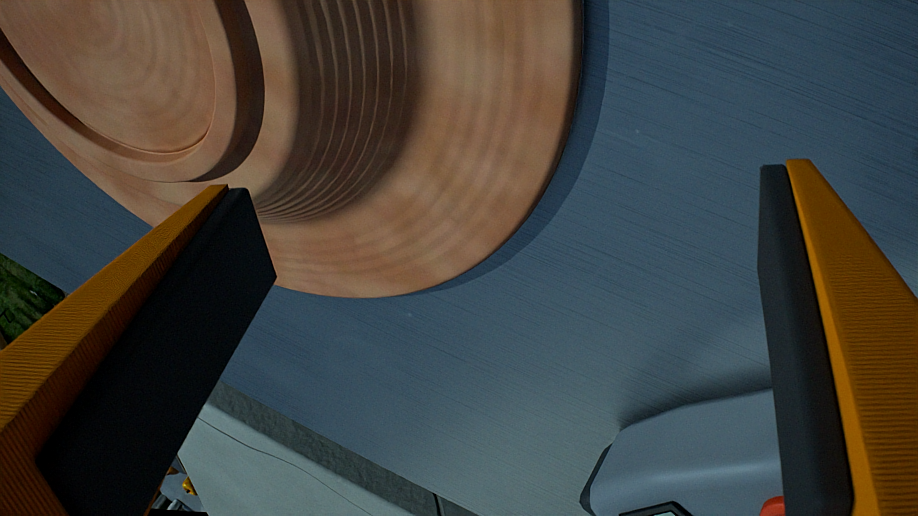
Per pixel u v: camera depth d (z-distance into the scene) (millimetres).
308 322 356
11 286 3828
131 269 62
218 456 556
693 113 194
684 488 240
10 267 3641
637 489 254
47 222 431
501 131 218
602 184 224
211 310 67
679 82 190
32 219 440
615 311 255
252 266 74
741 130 190
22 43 261
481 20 197
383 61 210
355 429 407
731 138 193
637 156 211
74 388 53
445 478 395
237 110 219
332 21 198
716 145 197
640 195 219
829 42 164
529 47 196
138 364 57
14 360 53
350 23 200
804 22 164
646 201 220
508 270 267
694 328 243
